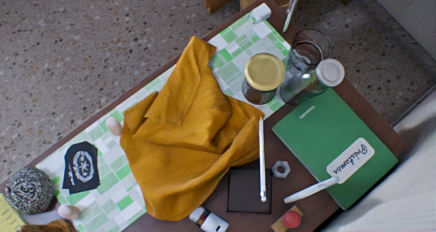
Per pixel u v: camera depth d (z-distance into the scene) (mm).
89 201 799
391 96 1825
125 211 795
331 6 1947
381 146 819
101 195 803
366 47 1890
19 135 1759
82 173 812
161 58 1864
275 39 898
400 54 1883
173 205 794
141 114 826
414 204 503
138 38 1890
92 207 796
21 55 1863
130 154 814
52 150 829
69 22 1911
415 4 1680
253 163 826
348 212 788
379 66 1864
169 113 832
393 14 1831
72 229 778
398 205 557
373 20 1930
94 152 824
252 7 923
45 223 789
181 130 816
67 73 1840
